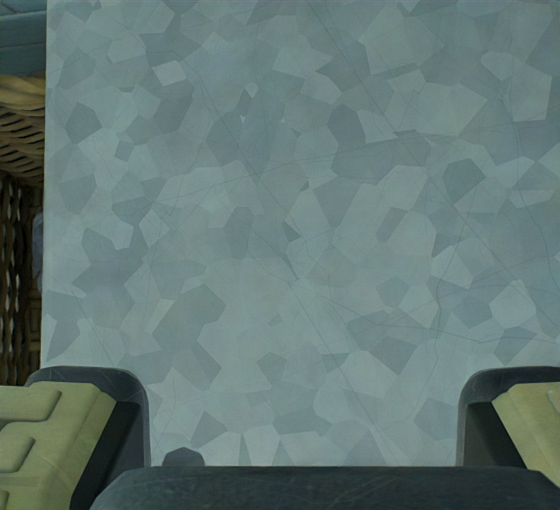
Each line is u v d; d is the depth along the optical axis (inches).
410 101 17.90
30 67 56.72
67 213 19.18
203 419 18.05
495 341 17.03
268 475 2.57
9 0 49.48
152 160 18.91
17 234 58.39
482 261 17.25
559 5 17.50
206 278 18.37
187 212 18.62
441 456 17.00
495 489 2.52
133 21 19.37
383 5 18.24
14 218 58.24
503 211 17.28
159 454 18.15
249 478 2.56
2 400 5.89
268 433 17.74
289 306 17.94
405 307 17.46
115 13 19.48
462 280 17.29
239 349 18.05
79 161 19.26
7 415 5.78
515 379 6.10
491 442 5.73
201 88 18.86
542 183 17.18
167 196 18.75
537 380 6.10
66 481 5.38
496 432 5.80
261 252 18.19
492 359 17.01
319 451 17.49
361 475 2.57
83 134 19.31
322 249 17.93
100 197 19.06
